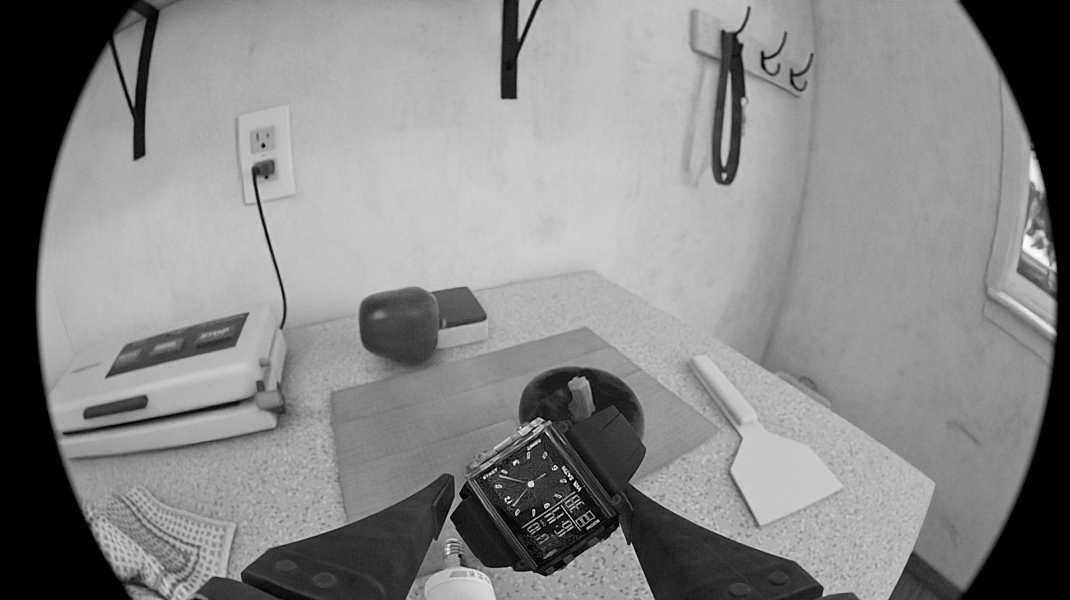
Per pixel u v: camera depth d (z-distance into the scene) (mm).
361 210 441
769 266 1029
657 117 612
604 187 616
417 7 363
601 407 219
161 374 200
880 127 702
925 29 399
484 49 430
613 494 105
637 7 500
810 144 930
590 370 238
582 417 216
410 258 501
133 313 293
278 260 405
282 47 302
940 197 584
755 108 737
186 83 243
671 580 64
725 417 310
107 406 148
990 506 347
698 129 672
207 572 123
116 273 259
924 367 702
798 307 1109
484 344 420
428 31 385
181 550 126
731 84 628
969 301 541
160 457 195
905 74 551
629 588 175
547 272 627
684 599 56
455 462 260
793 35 717
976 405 505
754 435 282
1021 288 365
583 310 503
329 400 315
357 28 340
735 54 578
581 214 615
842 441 264
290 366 358
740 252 909
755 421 298
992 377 453
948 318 617
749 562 61
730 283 938
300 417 289
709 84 641
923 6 354
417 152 448
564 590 175
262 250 389
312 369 357
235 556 150
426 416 304
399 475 244
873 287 849
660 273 773
